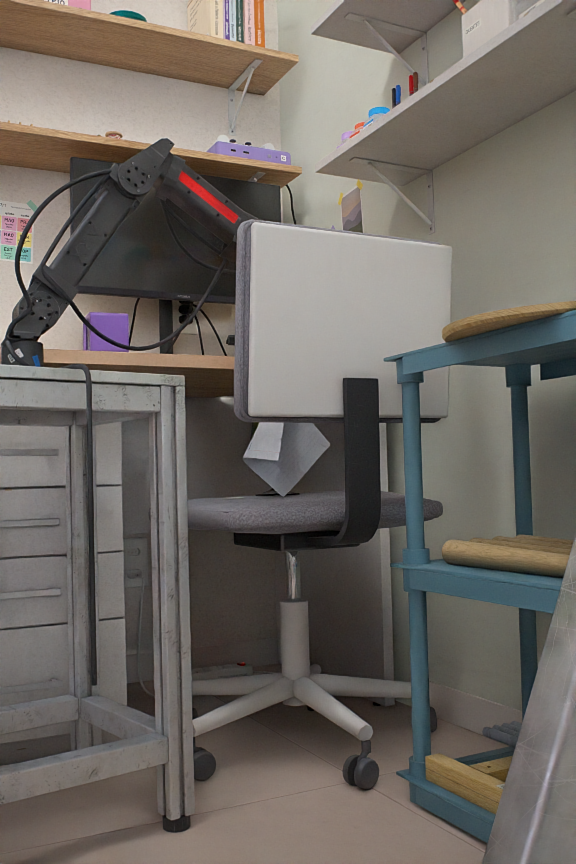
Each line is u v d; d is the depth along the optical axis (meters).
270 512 1.383
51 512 1.537
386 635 1.830
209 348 2.284
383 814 1.253
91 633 1.102
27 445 1.524
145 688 1.964
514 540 1.287
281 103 2.414
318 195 2.218
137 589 2.157
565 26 1.202
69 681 1.468
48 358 1.500
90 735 1.453
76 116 2.155
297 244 1.345
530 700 0.368
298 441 1.571
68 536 1.475
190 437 2.177
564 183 1.435
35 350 1.260
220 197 1.418
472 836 1.165
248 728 1.714
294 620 1.584
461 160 1.685
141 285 2.027
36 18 1.956
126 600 2.143
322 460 2.066
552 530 1.464
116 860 1.119
